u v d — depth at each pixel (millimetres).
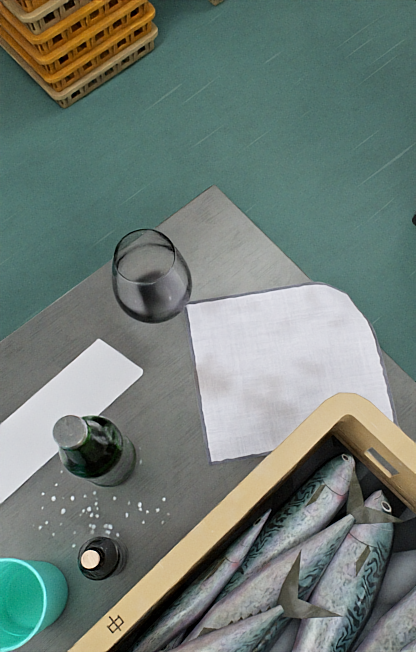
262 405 677
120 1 1695
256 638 545
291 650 580
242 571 601
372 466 640
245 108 1853
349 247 1686
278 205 1736
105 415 679
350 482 624
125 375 689
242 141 1812
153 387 689
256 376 689
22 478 653
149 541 633
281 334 705
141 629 589
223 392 683
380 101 1851
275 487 600
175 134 1826
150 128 1836
